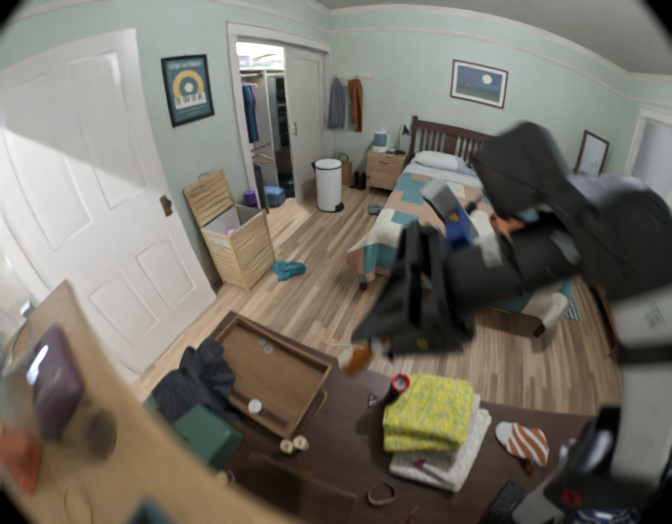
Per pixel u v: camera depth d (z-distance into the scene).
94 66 0.468
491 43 1.596
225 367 0.536
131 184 0.941
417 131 2.773
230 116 1.595
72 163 0.592
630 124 0.958
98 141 0.680
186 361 0.490
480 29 1.539
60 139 0.489
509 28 1.347
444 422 0.350
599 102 1.213
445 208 0.218
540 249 0.118
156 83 0.926
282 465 0.341
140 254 1.115
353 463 0.368
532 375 1.155
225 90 1.436
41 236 0.526
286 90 2.142
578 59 1.073
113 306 0.987
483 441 0.362
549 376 1.109
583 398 0.878
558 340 1.312
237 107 1.592
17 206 0.373
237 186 1.951
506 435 0.354
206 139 1.476
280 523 0.061
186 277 1.487
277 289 1.917
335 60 2.539
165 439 0.085
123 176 0.881
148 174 1.016
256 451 0.383
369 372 0.540
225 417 0.438
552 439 0.304
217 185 1.693
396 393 0.410
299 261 2.184
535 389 1.070
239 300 1.823
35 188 0.445
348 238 2.447
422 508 0.271
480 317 1.607
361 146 3.254
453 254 0.179
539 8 0.749
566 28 0.792
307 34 1.954
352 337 0.217
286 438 0.391
